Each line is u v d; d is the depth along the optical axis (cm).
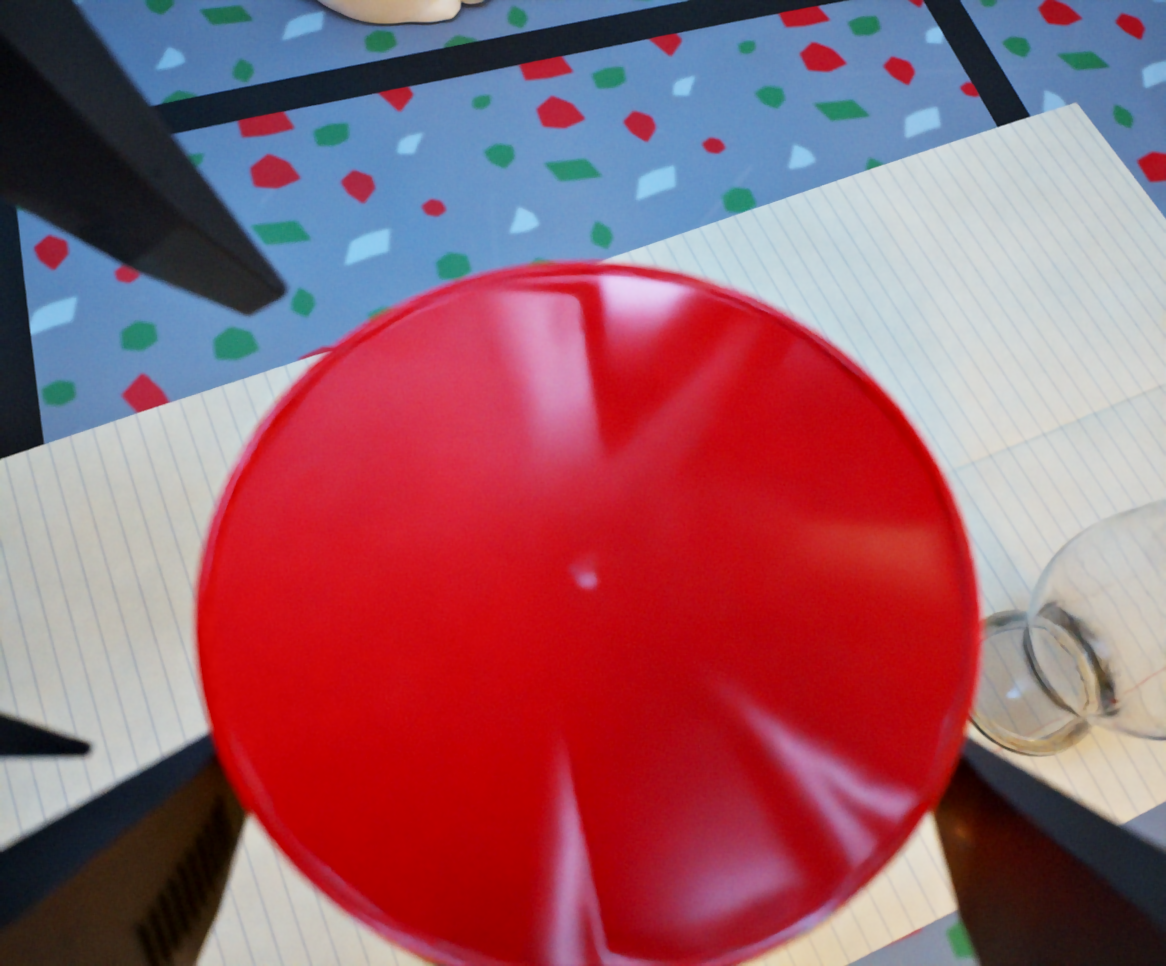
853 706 10.6
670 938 9.7
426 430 12.0
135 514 39.1
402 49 48.5
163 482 39.7
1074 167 47.6
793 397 12.2
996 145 47.9
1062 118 48.7
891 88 48.9
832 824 10.1
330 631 11.0
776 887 9.9
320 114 46.8
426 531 11.5
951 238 45.7
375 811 10.2
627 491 11.7
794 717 10.6
